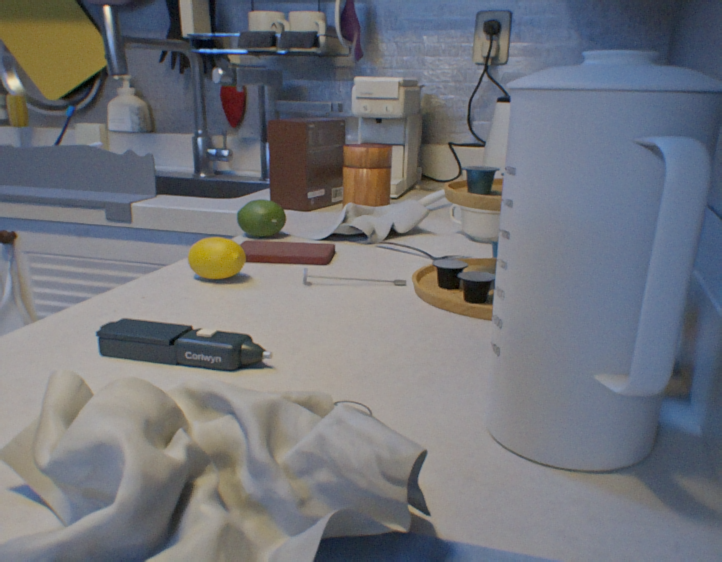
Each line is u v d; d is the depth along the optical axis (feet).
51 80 5.966
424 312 2.208
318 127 3.842
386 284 2.511
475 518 1.168
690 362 1.662
